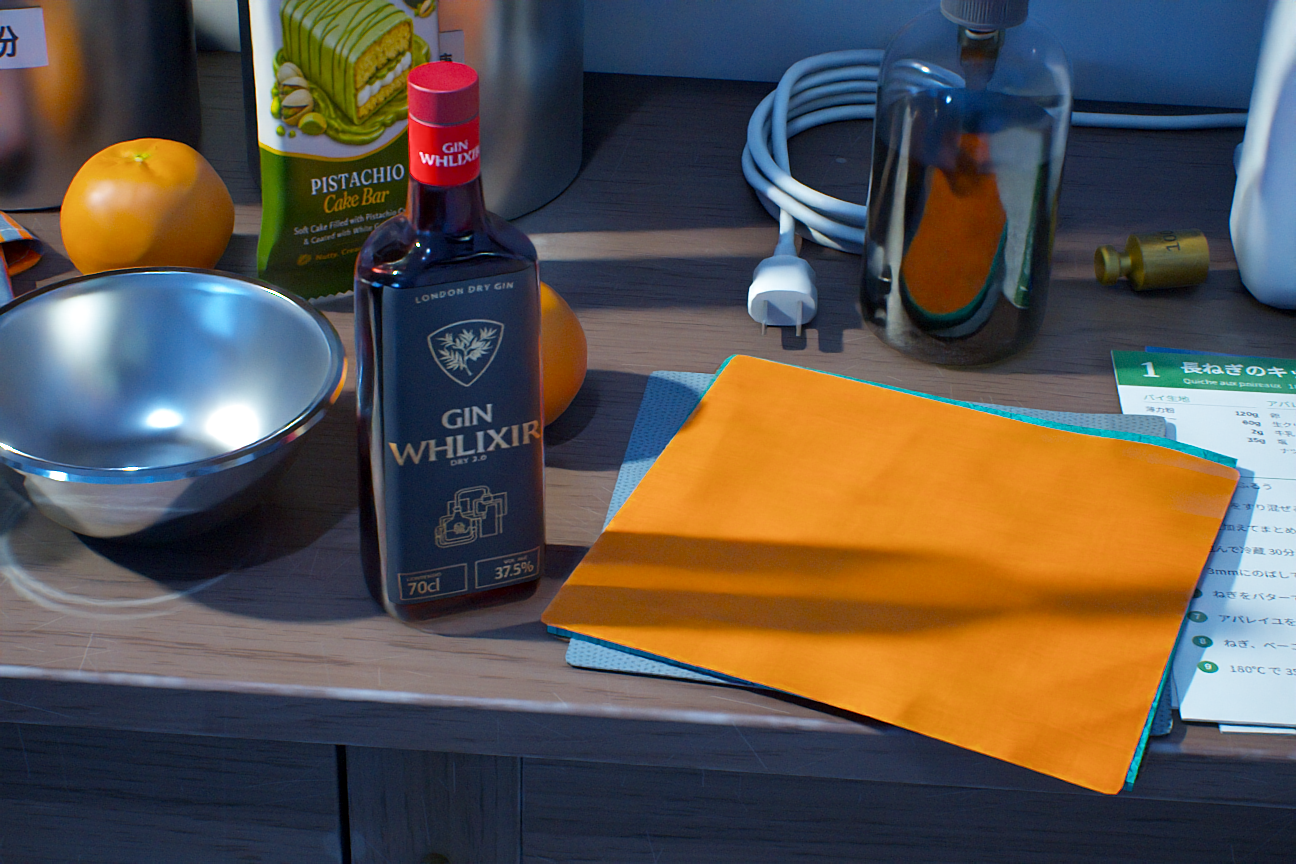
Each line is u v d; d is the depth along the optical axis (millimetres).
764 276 944
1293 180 924
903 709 750
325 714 763
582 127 1047
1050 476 853
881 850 794
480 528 771
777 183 996
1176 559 810
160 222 916
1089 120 1086
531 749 765
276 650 774
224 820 806
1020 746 739
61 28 961
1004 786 761
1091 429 877
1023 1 865
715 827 794
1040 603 794
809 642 774
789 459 857
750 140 1021
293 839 808
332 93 898
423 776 790
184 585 800
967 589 799
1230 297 971
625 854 803
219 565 809
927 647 774
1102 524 829
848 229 980
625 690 763
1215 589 809
